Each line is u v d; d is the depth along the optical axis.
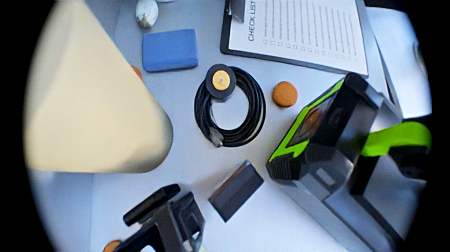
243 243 0.273
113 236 0.260
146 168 0.248
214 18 0.351
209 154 0.297
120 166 0.177
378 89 0.348
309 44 0.350
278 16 0.358
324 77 0.342
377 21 0.455
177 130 0.301
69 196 0.216
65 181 0.211
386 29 0.453
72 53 0.076
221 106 0.315
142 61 0.302
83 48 0.083
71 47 0.076
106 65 0.106
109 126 0.121
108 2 0.295
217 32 0.345
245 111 0.317
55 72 0.071
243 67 0.334
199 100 0.304
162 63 0.302
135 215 0.172
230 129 0.308
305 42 0.350
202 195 0.283
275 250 0.274
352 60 0.351
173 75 0.321
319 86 0.337
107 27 0.301
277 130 0.314
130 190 0.277
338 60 0.348
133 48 0.326
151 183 0.281
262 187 0.292
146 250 0.261
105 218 0.265
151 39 0.308
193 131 0.303
